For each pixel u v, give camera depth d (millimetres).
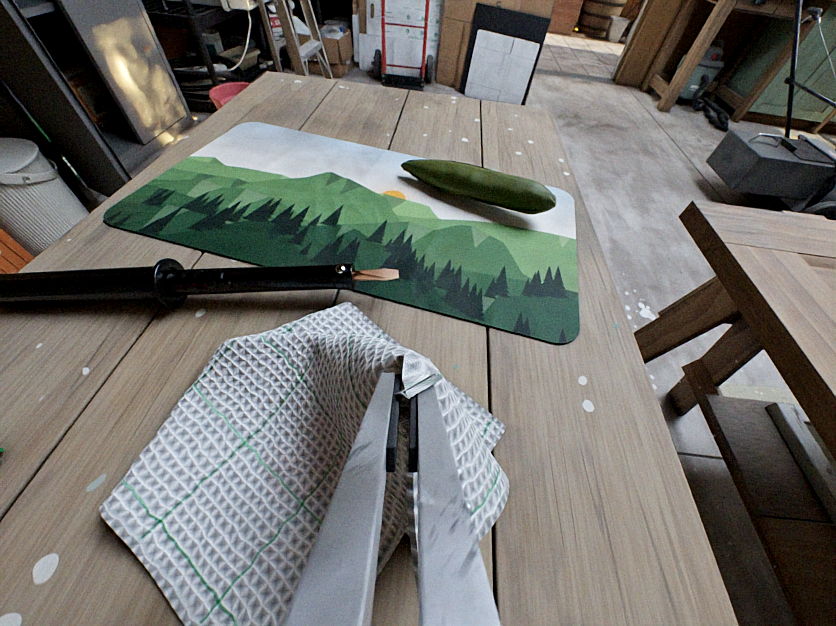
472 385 224
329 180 359
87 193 1471
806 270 450
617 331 266
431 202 351
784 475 750
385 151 411
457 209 347
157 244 279
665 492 192
